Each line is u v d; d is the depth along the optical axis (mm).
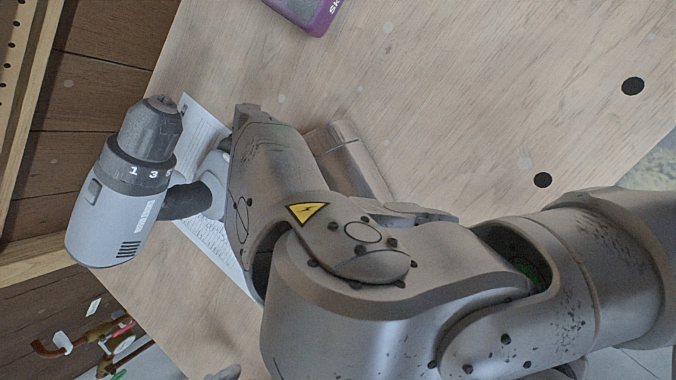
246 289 523
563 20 326
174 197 360
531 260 131
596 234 120
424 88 383
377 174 361
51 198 597
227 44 471
